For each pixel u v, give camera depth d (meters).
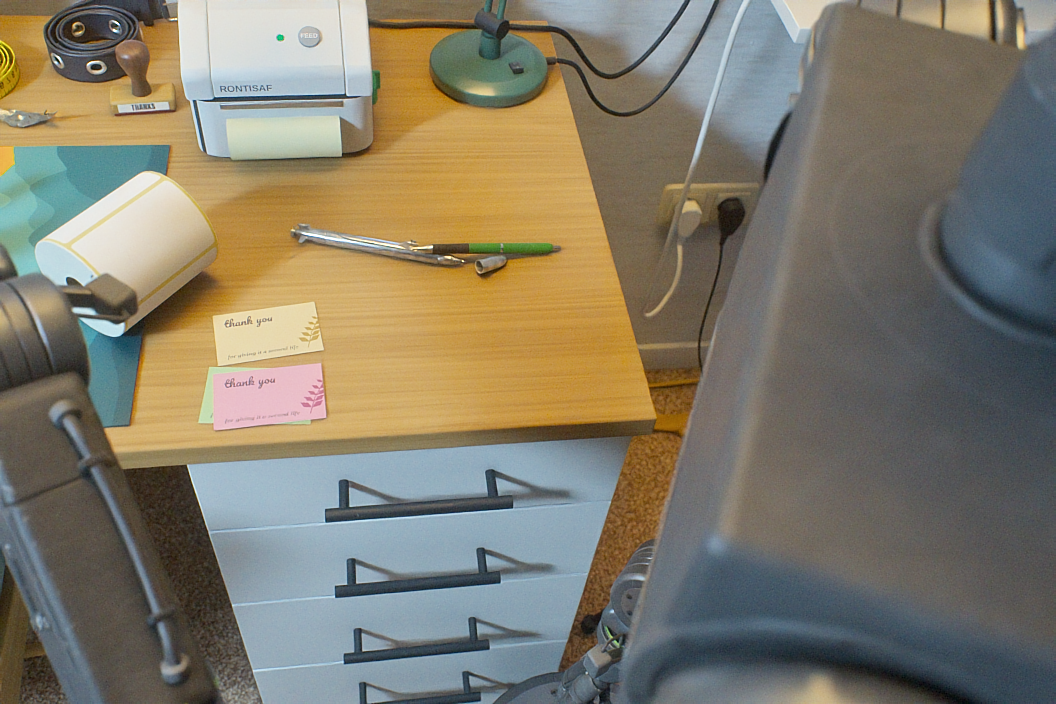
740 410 0.246
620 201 1.459
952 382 0.258
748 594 0.229
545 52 1.107
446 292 0.850
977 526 0.229
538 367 0.805
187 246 0.766
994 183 0.259
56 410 0.439
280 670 1.115
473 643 1.056
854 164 0.316
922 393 0.255
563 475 0.870
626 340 0.834
